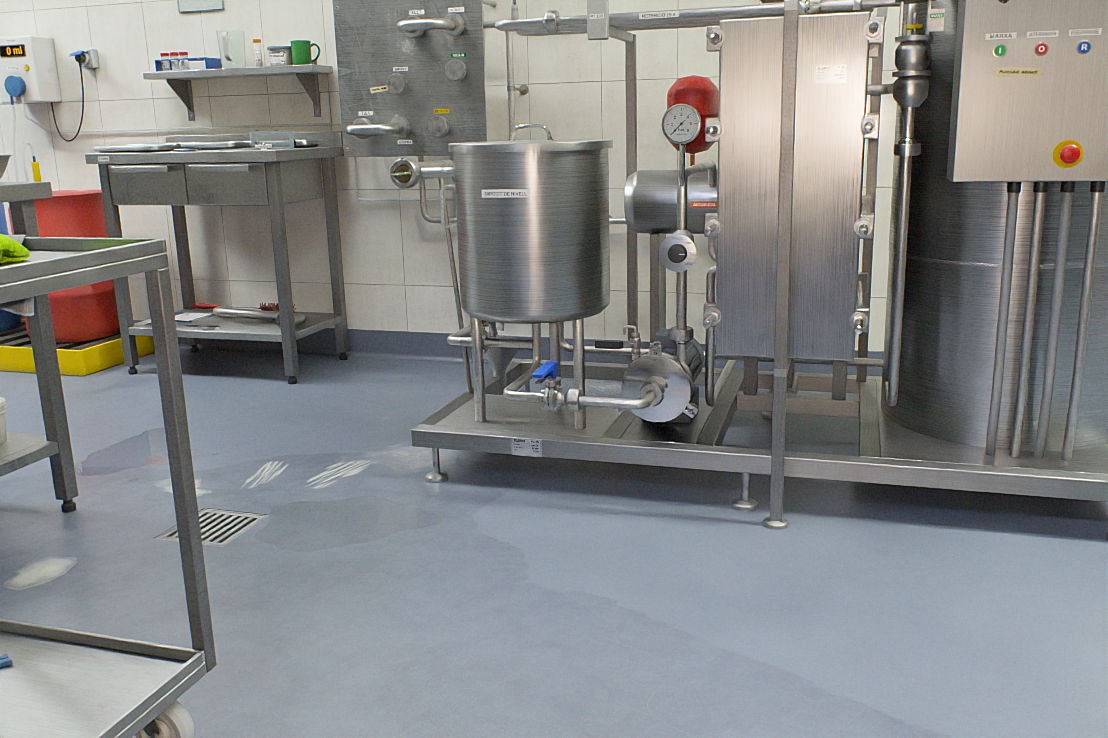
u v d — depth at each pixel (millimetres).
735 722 1581
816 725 1568
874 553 2179
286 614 1972
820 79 2153
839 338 2274
